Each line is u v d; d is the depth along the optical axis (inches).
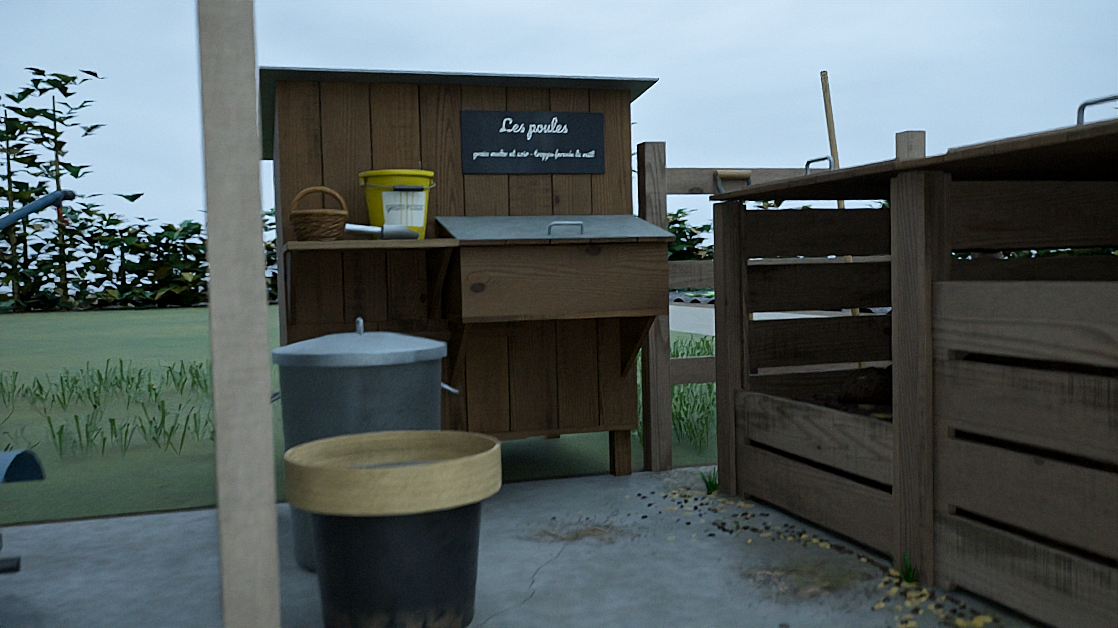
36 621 84.10
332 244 107.61
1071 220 92.05
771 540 102.88
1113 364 68.24
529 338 131.44
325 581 77.77
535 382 131.92
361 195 124.52
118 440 174.15
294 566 98.09
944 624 77.85
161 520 118.28
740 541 102.81
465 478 75.55
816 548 99.58
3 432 187.84
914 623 78.03
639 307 121.27
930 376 86.18
